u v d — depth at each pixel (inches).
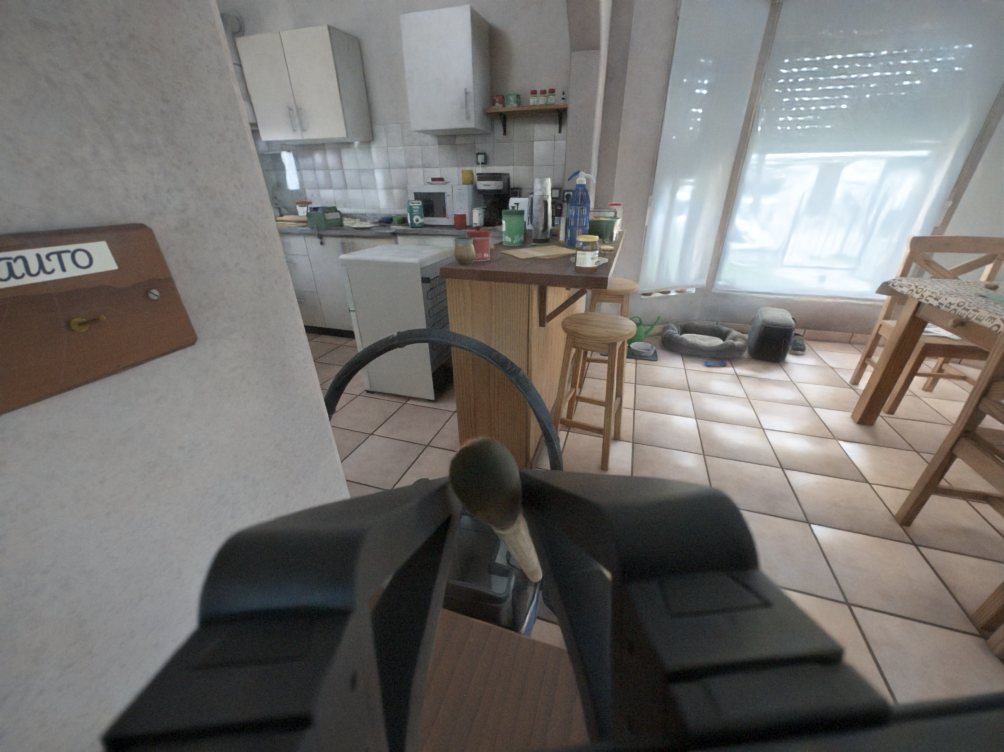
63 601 9.46
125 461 10.30
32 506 8.72
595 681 2.71
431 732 12.15
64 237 8.21
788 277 118.95
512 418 63.79
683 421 83.56
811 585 49.51
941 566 51.83
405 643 2.94
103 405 9.69
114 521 10.24
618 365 69.28
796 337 117.78
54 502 9.06
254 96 110.00
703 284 125.88
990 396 46.69
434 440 77.92
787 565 52.10
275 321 14.16
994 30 86.03
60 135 8.36
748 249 118.87
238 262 12.53
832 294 117.45
